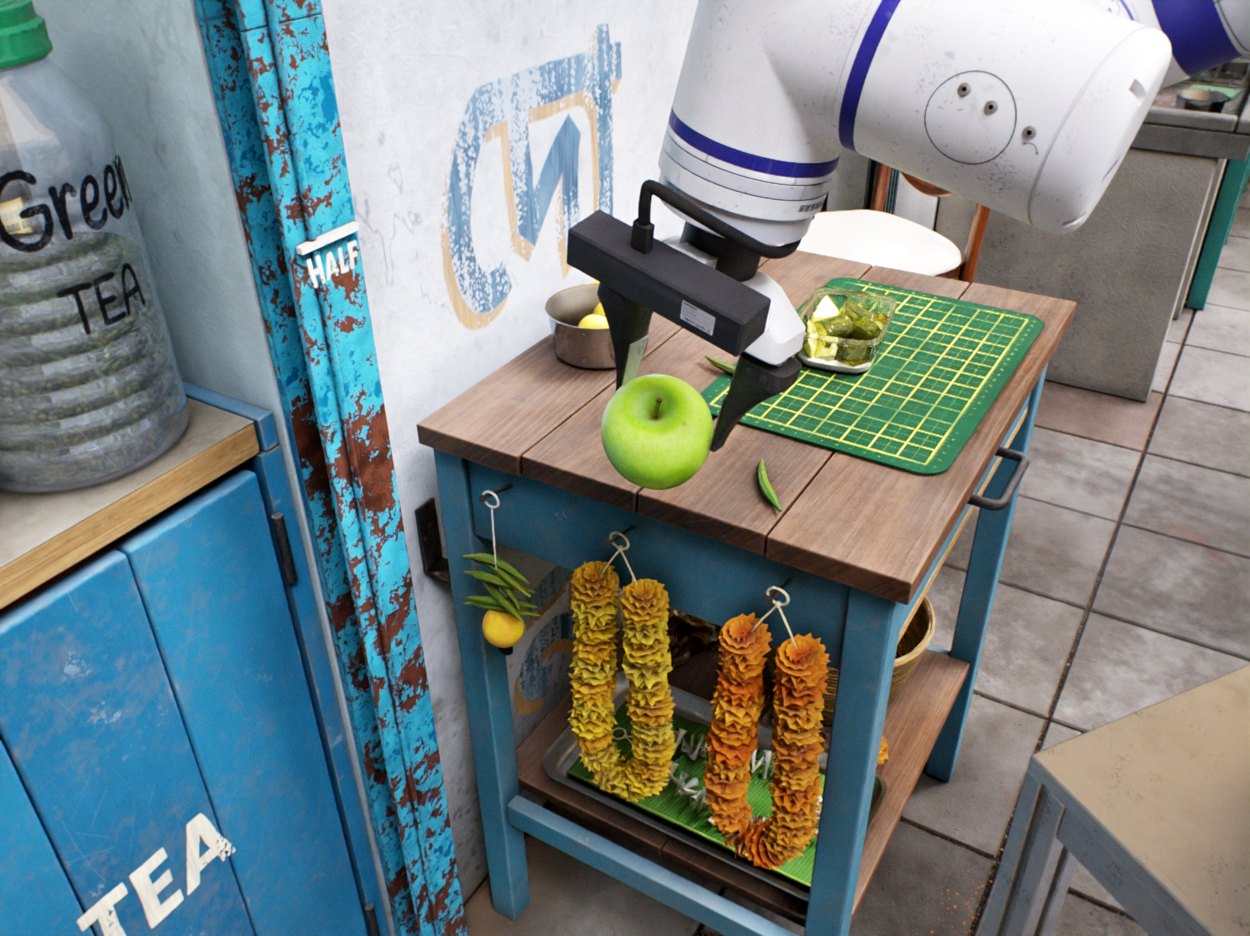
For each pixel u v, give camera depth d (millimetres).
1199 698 865
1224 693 869
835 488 867
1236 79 2487
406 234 941
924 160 523
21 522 742
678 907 1161
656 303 602
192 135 761
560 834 1217
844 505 847
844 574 792
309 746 1032
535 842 1464
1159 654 1761
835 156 585
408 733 1044
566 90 1088
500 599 989
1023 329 1104
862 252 1966
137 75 761
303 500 916
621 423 688
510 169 1043
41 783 774
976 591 1356
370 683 971
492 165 1019
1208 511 2098
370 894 1196
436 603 1141
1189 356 2655
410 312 974
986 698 1689
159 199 816
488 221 1038
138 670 823
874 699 852
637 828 1199
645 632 907
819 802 1203
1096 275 2382
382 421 882
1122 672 1727
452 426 962
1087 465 2246
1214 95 2217
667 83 1263
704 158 574
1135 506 2117
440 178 960
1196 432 2351
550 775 1238
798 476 883
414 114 908
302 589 958
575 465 903
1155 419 2409
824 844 970
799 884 1133
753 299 582
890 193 2450
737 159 566
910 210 2508
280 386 854
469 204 1003
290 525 922
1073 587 1908
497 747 1191
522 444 934
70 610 755
